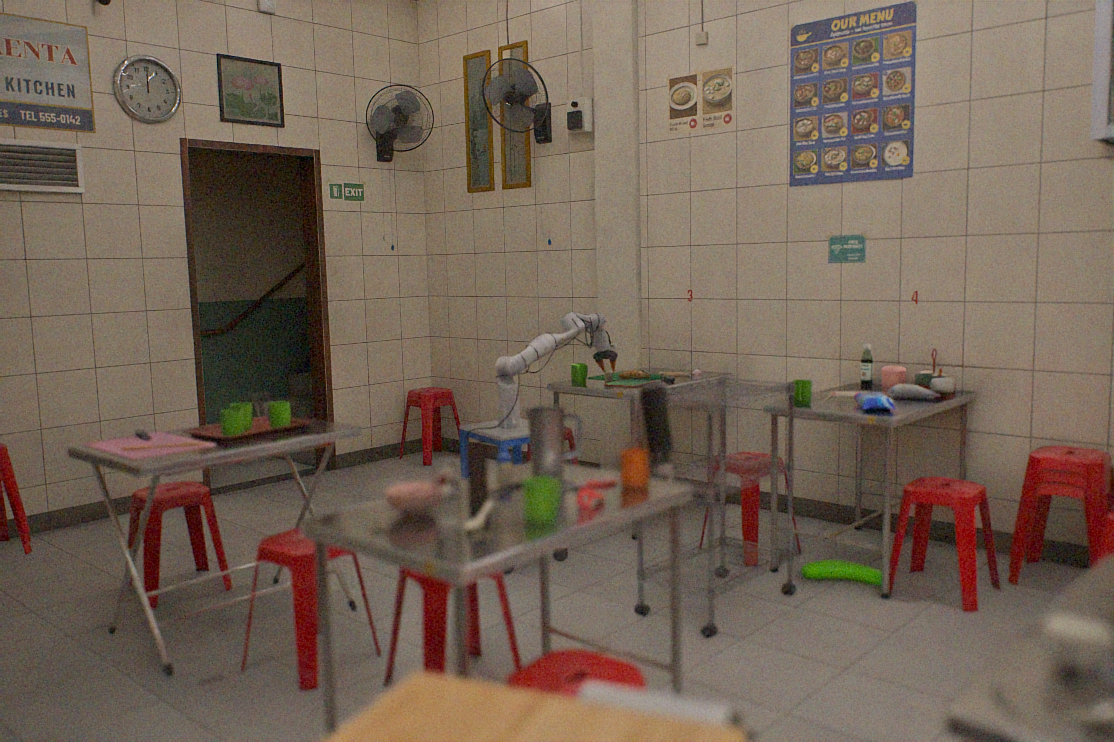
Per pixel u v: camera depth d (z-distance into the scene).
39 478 4.969
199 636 3.511
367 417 6.531
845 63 4.535
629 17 5.311
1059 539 4.097
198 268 6.973
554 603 3.767
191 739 2.737
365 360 6.490
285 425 3.653
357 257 6.388
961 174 4.222
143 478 5.384
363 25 6.308
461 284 6.610
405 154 6.637
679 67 5.188
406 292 6.719
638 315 5.517
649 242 5.450
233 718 2.858
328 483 5.958
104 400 5.194
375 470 6.310
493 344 6.447
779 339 4.935
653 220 5.414
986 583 3.880
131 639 3.494
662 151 5.322
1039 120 3.982
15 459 4.877
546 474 2.773
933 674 3.049
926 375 4.423
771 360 4.981
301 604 3.054
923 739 2.641
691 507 5.180
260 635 3.504
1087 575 1.804
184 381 5.530
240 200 7.190
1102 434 3.940
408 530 2.215
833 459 4.794
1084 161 3.882
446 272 6.707
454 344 6.727
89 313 5.107
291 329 7.589
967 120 4.180
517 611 3.686
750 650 3.269
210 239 7.029
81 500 5.135
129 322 5.270
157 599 3.806
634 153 5.395
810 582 3.940
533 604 3.759
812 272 4.767
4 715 2.913
